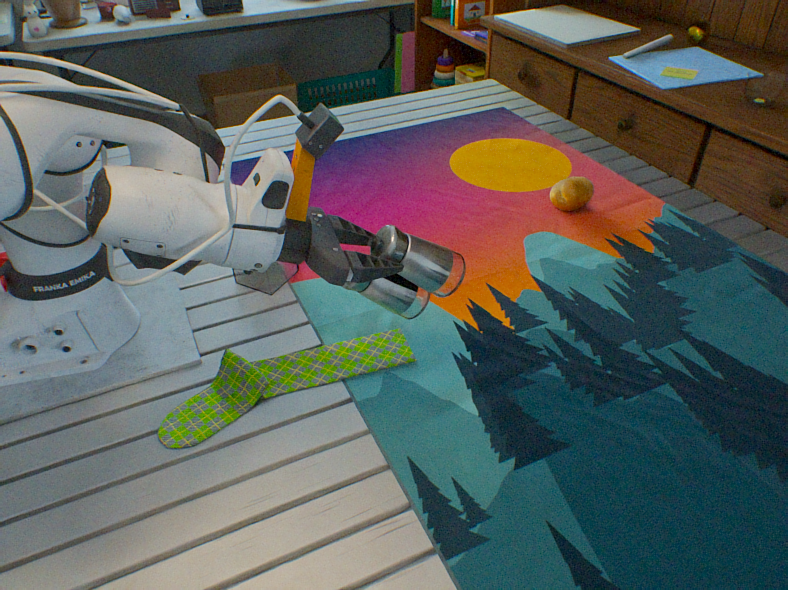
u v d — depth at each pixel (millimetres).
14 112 516
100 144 736
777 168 1272
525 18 1941
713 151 1396
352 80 3379
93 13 2642
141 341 909
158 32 2478
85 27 2463
